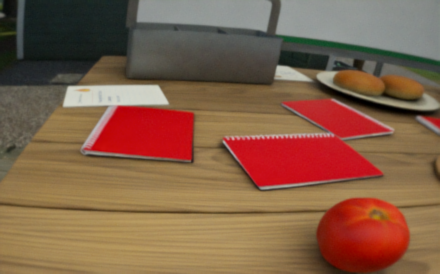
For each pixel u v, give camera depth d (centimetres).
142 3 116.2
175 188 29.6
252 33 72.2
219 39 57.5
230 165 34.4
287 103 53.7
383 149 42.3
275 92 60.6
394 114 57.5
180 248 22.7
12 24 773.3
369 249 18.3
